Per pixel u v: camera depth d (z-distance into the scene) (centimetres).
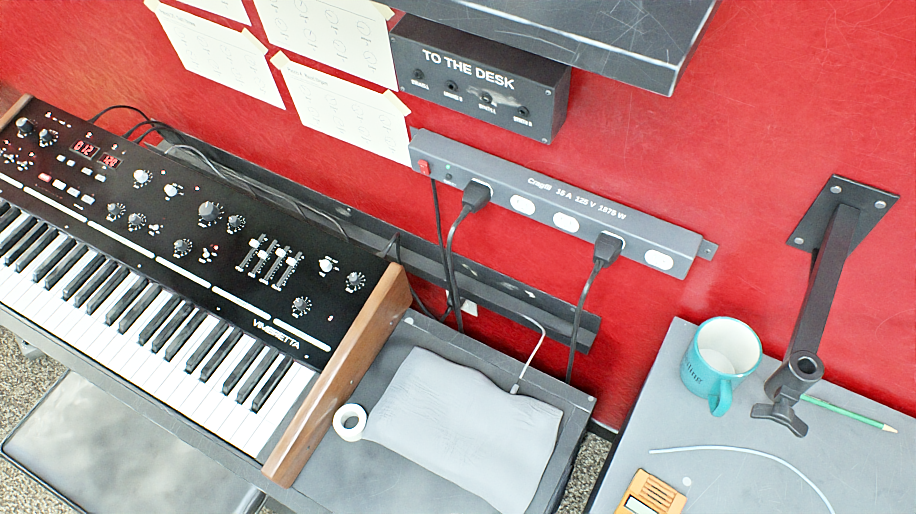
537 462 85.1
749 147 62.5
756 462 80.5
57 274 100.3
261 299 94.1
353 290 92.9
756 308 82.3
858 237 64.0
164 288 98.4
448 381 90.3
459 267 116.6
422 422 88.1
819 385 85.1
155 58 111.9
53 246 104.4
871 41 48.7
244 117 112.7
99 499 103.7
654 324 98.4
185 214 102.1
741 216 70.5
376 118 91.5
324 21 79.9
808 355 51.9
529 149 79.8
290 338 91.0
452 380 90.2
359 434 90.9
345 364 89.0
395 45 69.9
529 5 33.4
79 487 104.6
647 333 101.8
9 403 164.1
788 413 51.7
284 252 96.0
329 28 80.6
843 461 80.0
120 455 107.1
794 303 77.8
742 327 80.3
